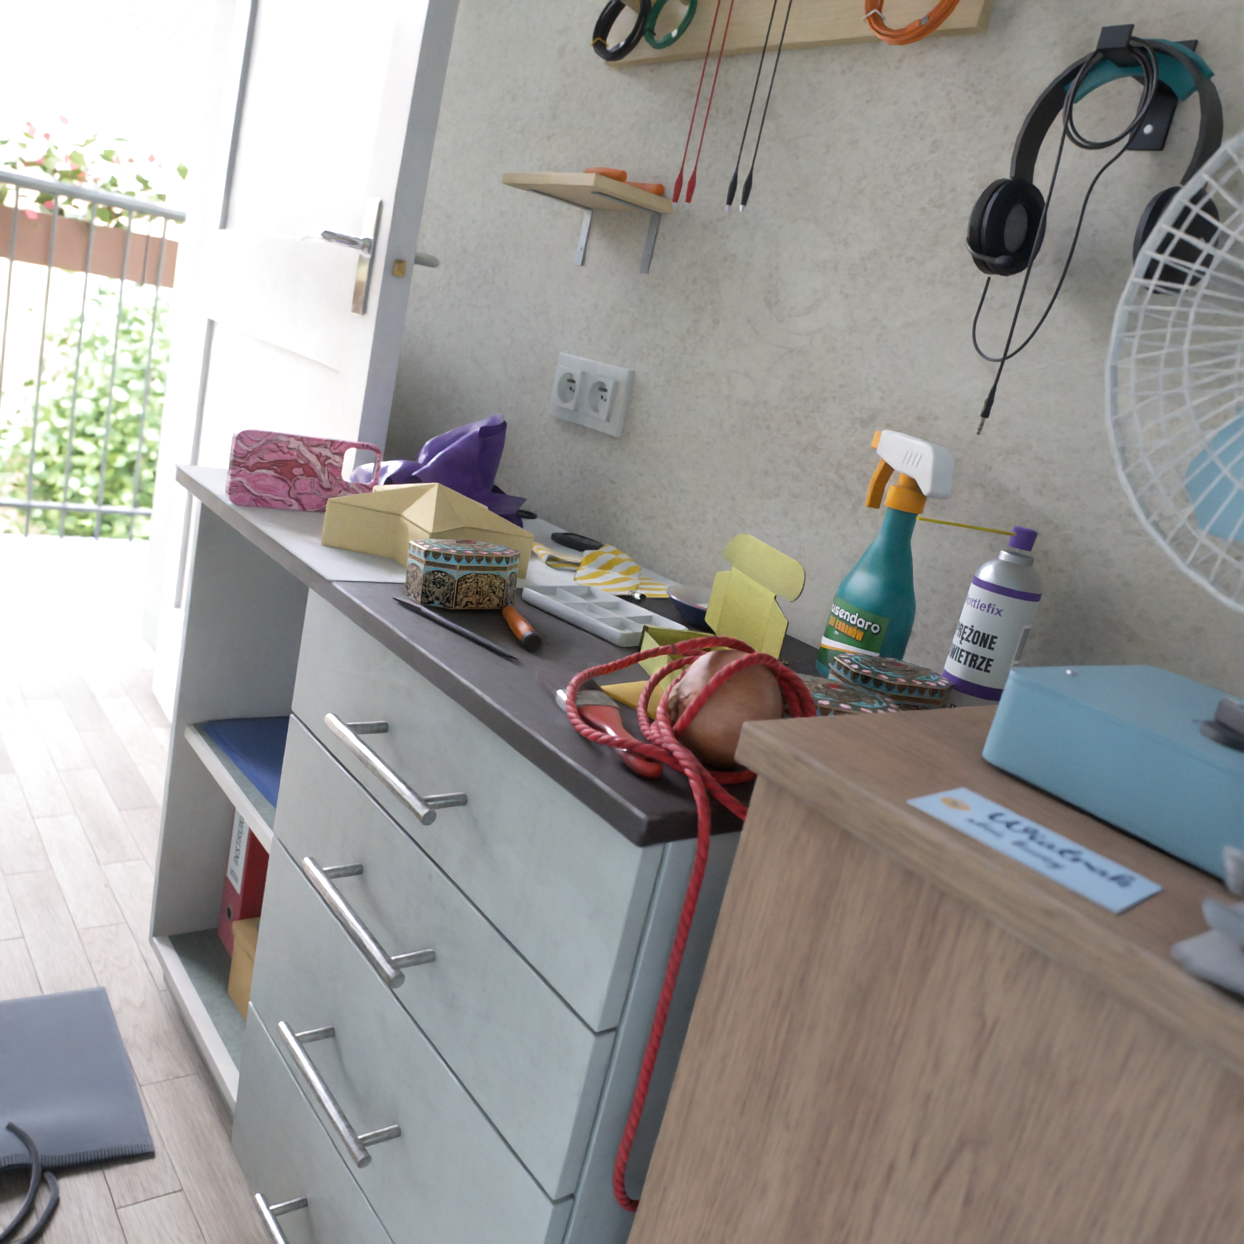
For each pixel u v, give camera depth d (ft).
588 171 3.983
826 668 3.079
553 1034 2.146
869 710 2.284
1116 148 2.682
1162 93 2.575
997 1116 1.377
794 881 1.653
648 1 3.985
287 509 3.708
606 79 4.349
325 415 5.029
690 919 1.977
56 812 5.898
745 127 3.567
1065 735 1.632
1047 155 2.834
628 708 2.442
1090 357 2.748
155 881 4.578
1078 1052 1.291
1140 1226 1.225
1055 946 1.283
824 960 1.607
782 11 3.516
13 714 6.936
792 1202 1.653
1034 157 2.734
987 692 2.692
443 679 2.451
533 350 4.758
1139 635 2.650
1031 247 2.782
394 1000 2.690
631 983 2.056
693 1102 1.832
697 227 3.919
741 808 2.004
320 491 3.747
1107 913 1.280
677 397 4.002
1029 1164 1.339
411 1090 2.617
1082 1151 1.284
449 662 2.481
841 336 3.392
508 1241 2.276
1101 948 1.238
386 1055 2.723
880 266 3.273
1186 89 2.386
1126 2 2.656
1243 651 2.455
